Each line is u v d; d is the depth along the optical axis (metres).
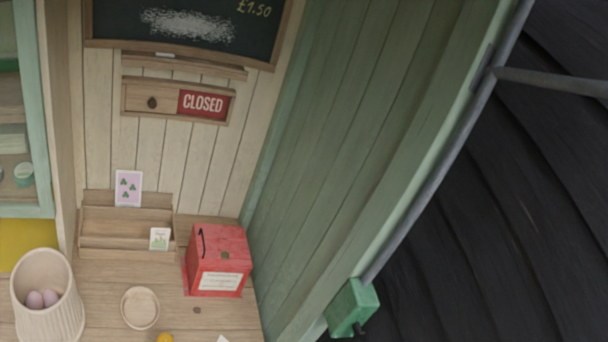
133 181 1.221
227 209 1.352
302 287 0.924
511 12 0.187
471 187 0.496
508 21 0.198
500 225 0.413
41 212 0.912
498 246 0.420
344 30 0.639
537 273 0.306
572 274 0.221
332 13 0.676
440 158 0.404
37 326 0.866
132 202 1.269
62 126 0.874
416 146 0.430
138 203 1.272
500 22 0.206
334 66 0.706
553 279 0.266
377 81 0.551
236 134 1.093
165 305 1.145
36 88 0.650
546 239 0.283
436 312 0.629
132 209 1.269
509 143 0.362
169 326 1.106
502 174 0.391
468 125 0.320
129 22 0.821
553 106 0.229
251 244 1.326
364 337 0.938
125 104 0.997
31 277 1.004
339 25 0.656
